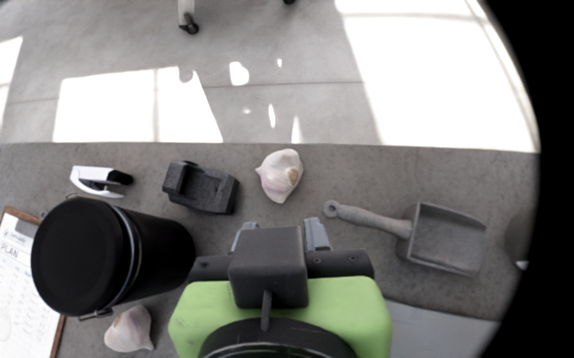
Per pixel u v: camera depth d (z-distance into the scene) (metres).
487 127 1.078
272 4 1.546
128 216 0.271
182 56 1.598
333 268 0.129
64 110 1.732
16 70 2.028
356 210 0.304
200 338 0.111
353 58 1.326
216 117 1.426
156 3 1.798
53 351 0.387
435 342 0.265
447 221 0.304
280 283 0.106
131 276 0.235
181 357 0.119
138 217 0.280
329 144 0.375
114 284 0.213
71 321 0.398
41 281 0.230
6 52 2.162
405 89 1.219
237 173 0.397
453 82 1.168
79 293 0.218
